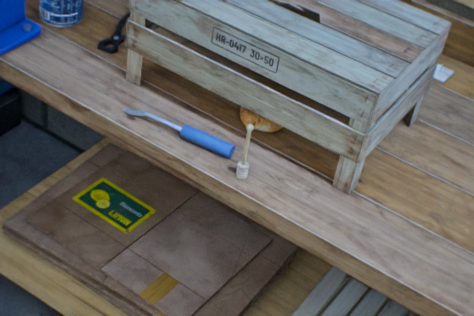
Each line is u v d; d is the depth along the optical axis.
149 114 1.641
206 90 1.752
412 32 1.588
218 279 2.187
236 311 2.130
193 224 2.322
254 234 2.324
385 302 2.292
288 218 1.503
